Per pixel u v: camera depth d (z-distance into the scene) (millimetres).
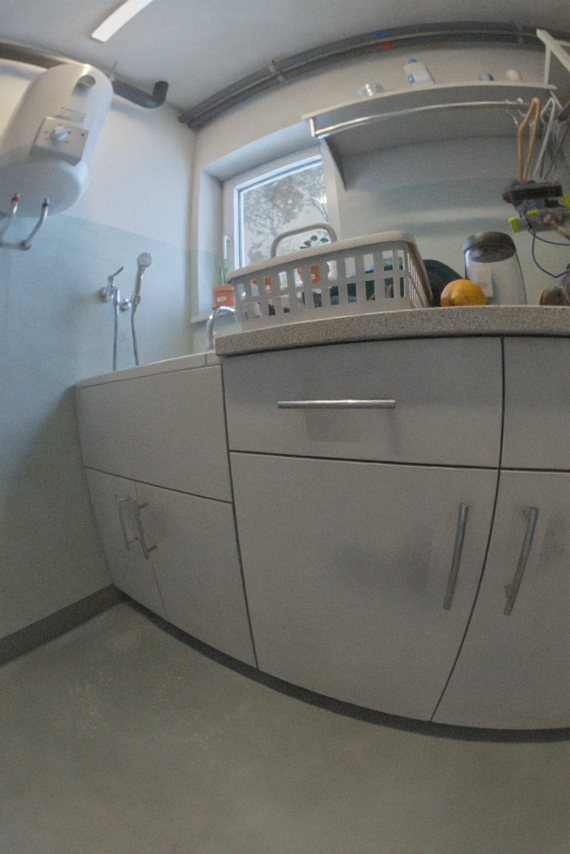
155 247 1118
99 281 923
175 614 796
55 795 204
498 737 380
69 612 821
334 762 427
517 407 326
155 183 1042
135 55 552
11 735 310
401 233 354
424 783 325
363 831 234
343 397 442
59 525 837
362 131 712
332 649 528
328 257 420
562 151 465
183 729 513
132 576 888
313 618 537
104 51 457
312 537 507
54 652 680
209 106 1042
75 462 903
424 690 439
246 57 715
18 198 465
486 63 451
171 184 1120
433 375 375
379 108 588
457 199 735
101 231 884
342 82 770
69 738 390
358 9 397
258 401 516
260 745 484
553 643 312
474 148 646
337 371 440
